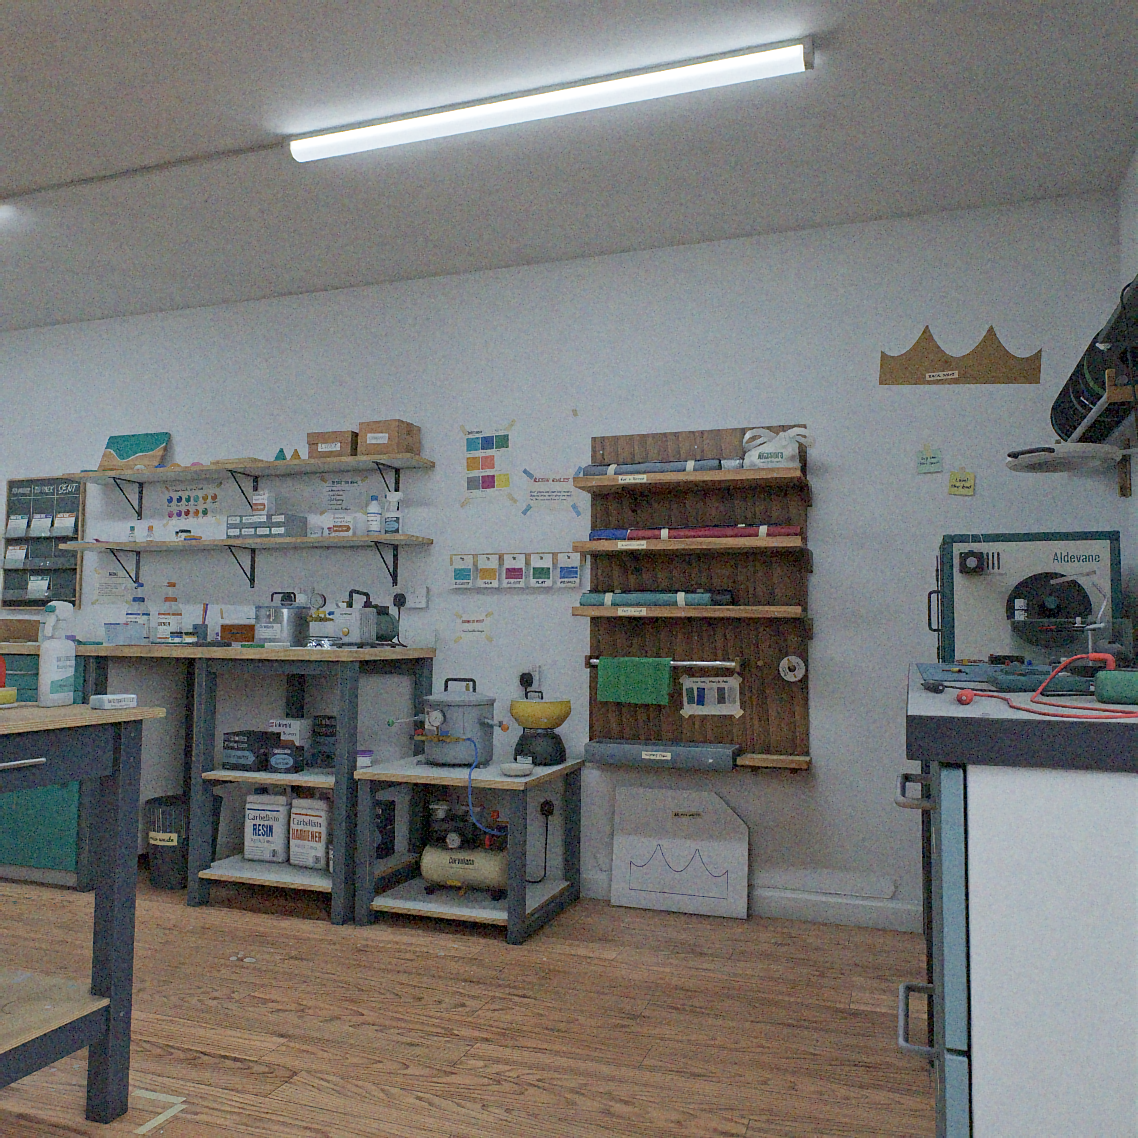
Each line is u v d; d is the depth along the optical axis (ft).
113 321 14.616
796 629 10.903
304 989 8.477
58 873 11.872
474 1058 7.138
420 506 12.656
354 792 10.576
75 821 11.589
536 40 7.675
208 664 11.164
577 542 11.137
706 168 9.757
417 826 12.042
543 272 12.283
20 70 8.156
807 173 9.842
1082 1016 2.365
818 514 10.946
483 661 12.212
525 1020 7.846
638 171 9.834
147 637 13.450
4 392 15.273
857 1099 6.563
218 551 13.692
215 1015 7.887
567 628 11.865
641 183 10.096
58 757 5.834
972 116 8.735
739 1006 8.184
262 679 13.305
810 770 10.794
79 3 7.274
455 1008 8.082
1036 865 2.420
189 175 10.013
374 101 8.581
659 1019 7.892
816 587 10.901
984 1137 2.420
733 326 11.414
